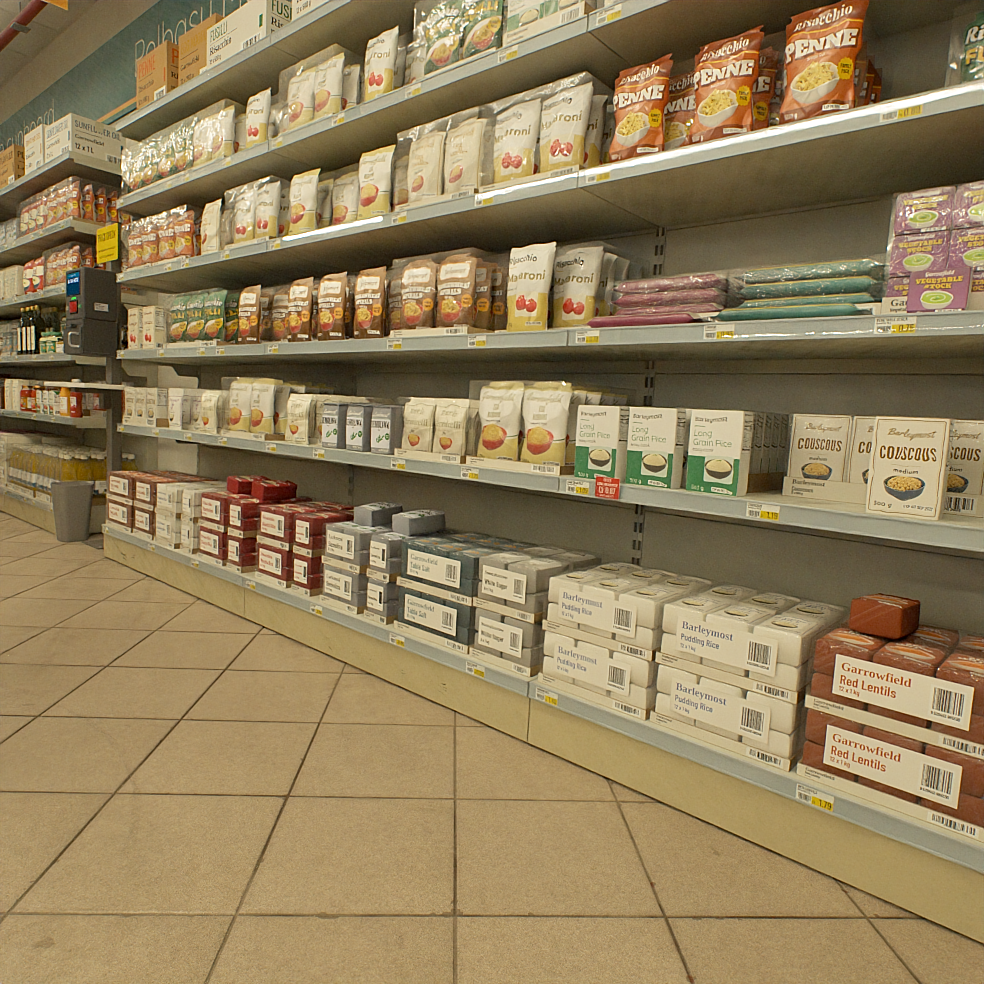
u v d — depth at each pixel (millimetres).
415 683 1919
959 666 1129
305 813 1341
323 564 2297
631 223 1842
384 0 2056
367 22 2178
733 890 1185
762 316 1337
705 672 1377
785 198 1577
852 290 1340
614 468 1569
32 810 1303
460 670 1788
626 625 1484
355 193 2306
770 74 1420
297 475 3044
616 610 1499
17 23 4373
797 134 1264
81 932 1015
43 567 3095
